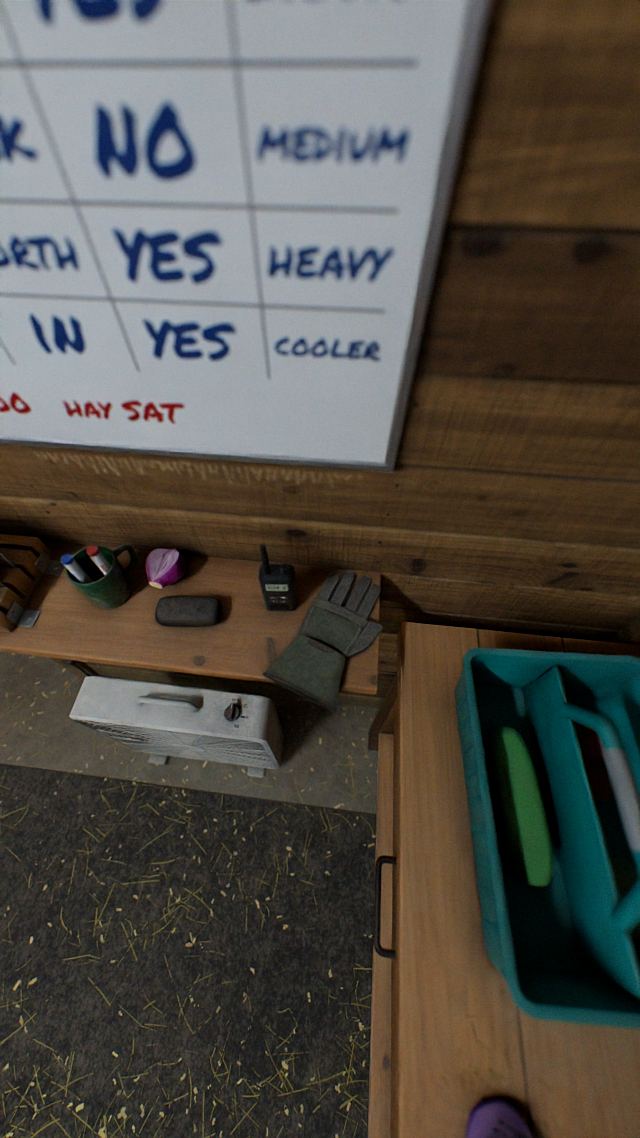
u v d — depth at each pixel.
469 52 0.268
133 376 0.501
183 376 0.493
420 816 0.661
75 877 1.353
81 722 1.152
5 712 1.641
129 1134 1.064
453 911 0.597
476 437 0.533
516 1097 0.503
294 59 0.282
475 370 0.459
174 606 0.745
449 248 0.370
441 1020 0.539
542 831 0.589
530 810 0.603
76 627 0.760
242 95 0.298
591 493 0.586
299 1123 1.069
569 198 0.333
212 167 0.333
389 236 0.357
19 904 1.318
